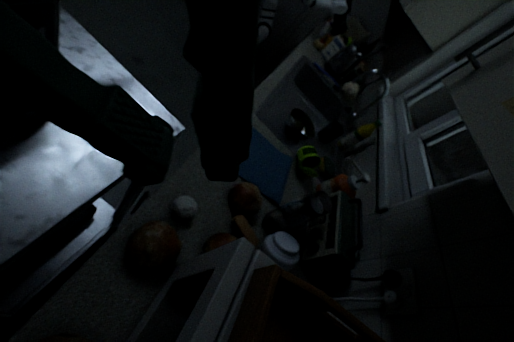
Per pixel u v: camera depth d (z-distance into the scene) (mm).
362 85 1950
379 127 1195
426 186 843
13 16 69
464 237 553
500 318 416
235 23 55
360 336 327
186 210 533
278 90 1104
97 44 577
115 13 1897
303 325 312
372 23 2420
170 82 1947
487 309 437
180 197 545
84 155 456
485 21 1204
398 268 622
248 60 64
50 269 940
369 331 305
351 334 331
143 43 1945
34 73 72
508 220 510
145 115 109
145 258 436
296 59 1400
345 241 673
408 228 683
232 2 51
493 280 459
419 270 578
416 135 1088
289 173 892
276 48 2899
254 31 58
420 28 1334
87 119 87
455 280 507
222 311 267
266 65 3075
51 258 955
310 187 937
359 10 2394
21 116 387
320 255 673
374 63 2139
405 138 1136
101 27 1758
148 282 464
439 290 516
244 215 658
